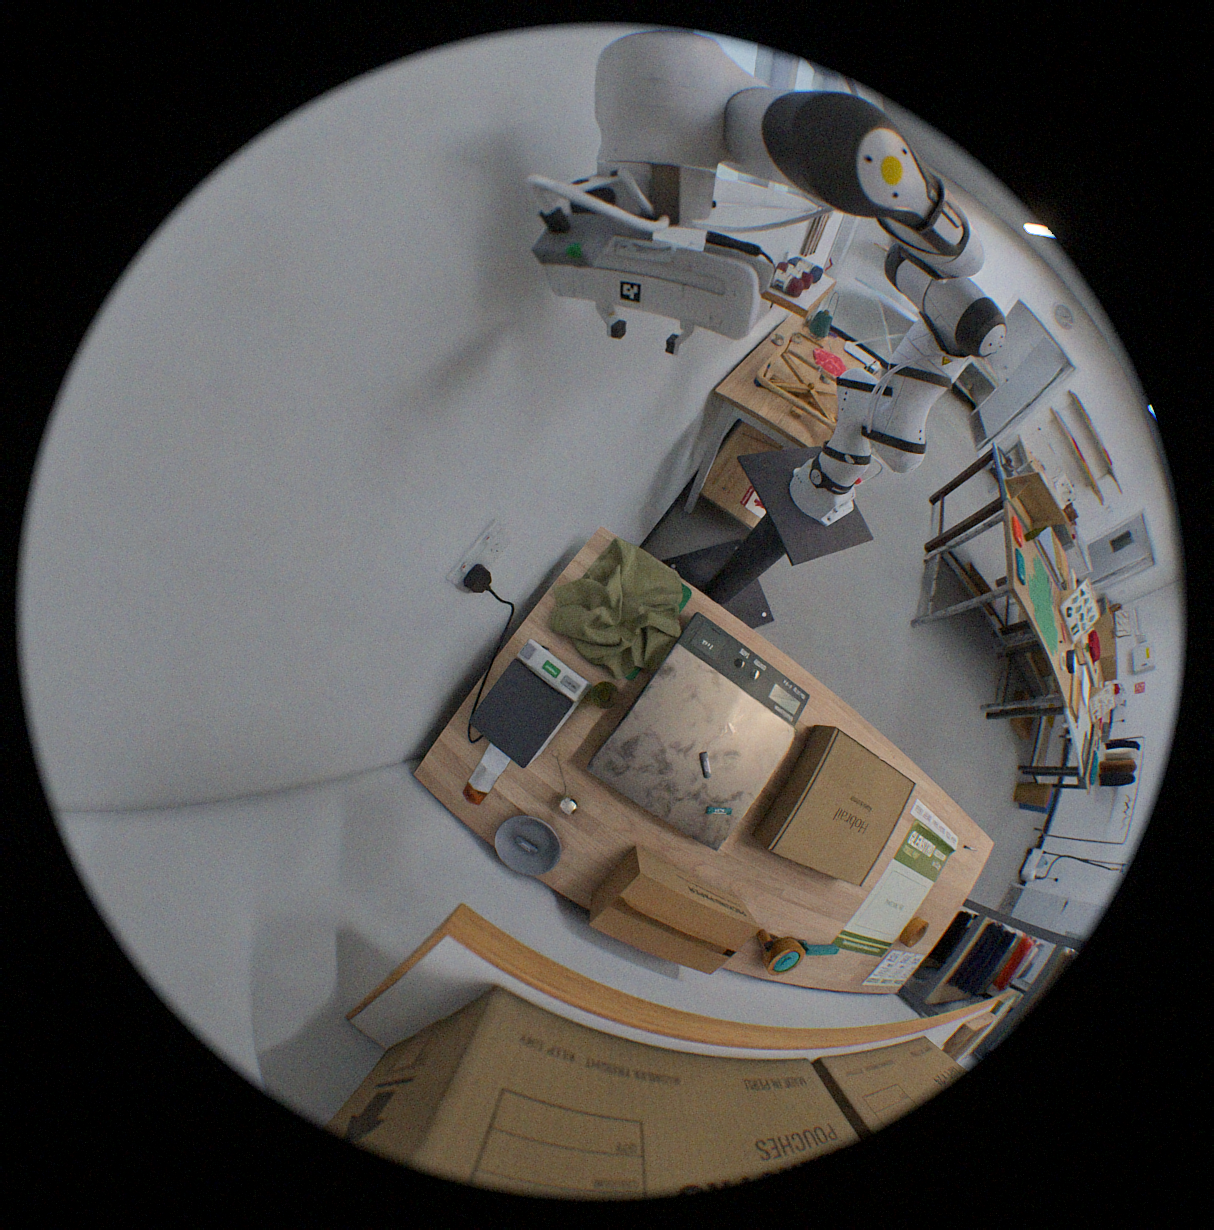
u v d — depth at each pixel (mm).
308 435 166
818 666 1528
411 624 443
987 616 1383
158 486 65
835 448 563
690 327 221
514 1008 95
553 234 101
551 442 471
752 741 569
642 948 416
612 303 222
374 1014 86
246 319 63
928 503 1788
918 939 357
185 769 129
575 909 544
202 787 152
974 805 1168
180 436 67
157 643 94
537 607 708
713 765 561
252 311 62
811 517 751
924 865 481
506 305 230
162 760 98
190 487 92
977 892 871
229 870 124
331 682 337
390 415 224
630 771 564
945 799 532
